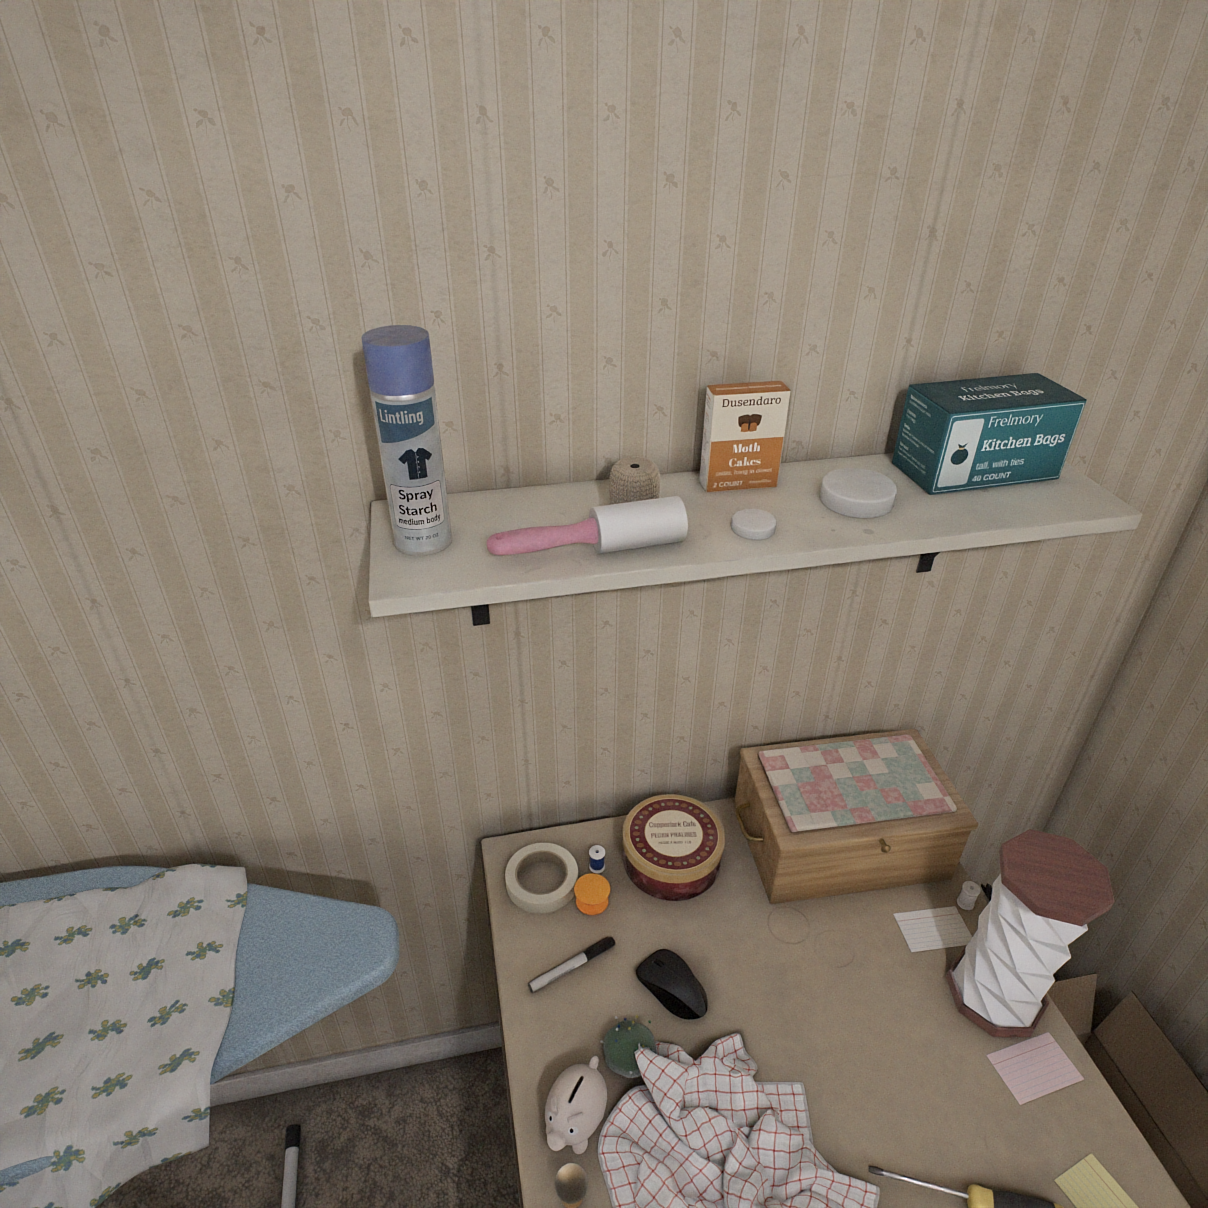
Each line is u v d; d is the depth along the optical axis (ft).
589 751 4.512
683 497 3.453
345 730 4.078
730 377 3.440
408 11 2.536
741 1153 3.207
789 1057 3.616
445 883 4.887
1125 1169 3.277
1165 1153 4.849
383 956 3.412
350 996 3.313
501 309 3.094
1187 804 4.676
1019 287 3.480
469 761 4.369
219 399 3.067
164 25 2.436
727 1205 3.096
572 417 3.395
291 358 3.038
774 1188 3.175
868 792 4.194
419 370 2.711
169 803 4.109
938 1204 3.177
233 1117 5.592
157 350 2.929
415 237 2.895
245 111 2.593
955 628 4.560
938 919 4.164
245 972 3.351
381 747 4.188
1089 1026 5.319
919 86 2.956
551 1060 3.600
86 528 3.238
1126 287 3.584
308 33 2.516
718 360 3.386
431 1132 5.525
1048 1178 3.250
